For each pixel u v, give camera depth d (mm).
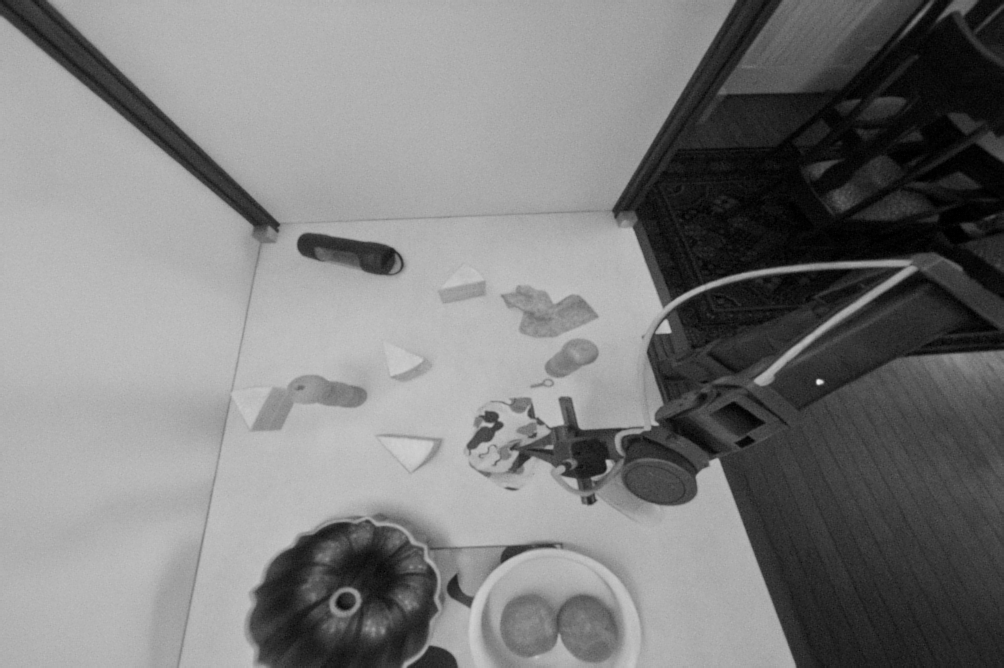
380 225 817
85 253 423
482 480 591
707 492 594
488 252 794
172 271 543
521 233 820
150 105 495
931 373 1545
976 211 1349
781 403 291
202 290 600
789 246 1529
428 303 733
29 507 346
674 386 652
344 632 488
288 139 581
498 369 676
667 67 508
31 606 339
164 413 502
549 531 562
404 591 517
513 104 549
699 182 1998
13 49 375
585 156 672
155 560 465
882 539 1262
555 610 509
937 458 1390
